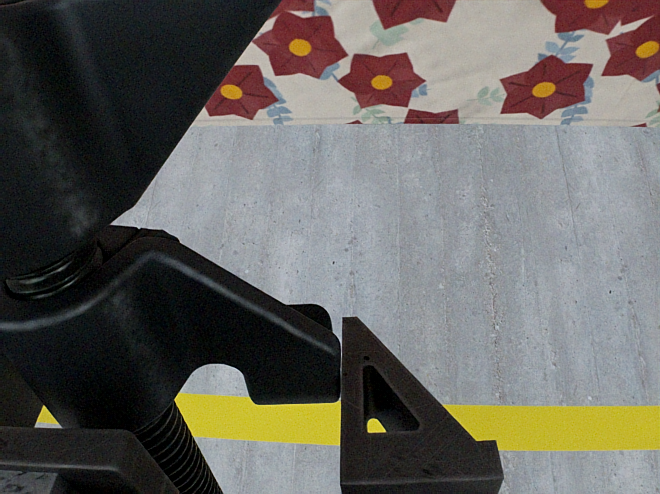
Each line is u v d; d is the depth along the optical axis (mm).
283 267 484
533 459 398
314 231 497
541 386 421
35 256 71
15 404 123
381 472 94
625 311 441
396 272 473
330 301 466
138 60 69
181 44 68
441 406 104
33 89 63
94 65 70
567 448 398
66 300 81
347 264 480
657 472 384
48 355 82
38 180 67
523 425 409
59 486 76
